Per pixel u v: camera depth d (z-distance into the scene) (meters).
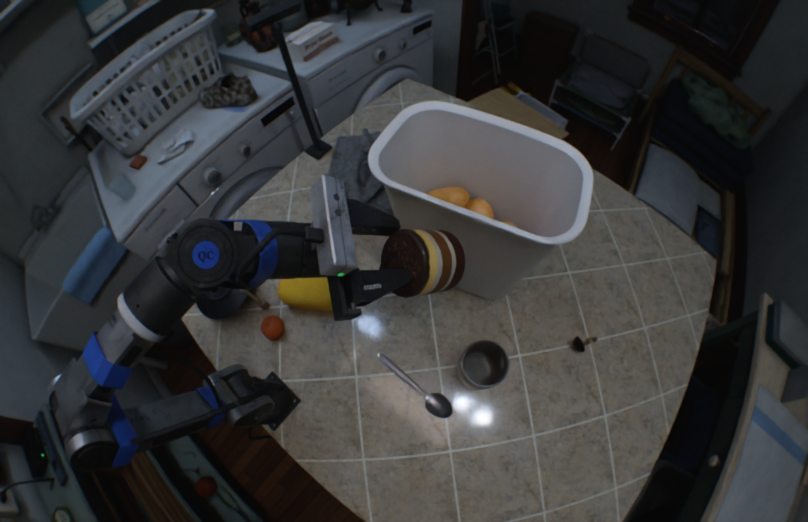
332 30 0.859
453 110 0.451
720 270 1.245
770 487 0.359
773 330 0.523
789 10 0.598
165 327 0.215
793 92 0.963
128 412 0.254
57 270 0.845
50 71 0.493
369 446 0.525
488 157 0.498
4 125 0.403
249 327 0.625
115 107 0.708
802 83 0.856
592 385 0.561
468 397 0.563
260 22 0.448
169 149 0.688
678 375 0.552
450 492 0.485
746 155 1.280
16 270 0.646
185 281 0.222
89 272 0.715
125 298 0.191
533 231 0.572
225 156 0.755
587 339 0.583
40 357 0.577
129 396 0.974
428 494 0.485
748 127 1.463
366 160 0.776
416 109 0.452
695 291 0.638
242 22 0.868
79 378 0.166
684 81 1.488
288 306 0.646
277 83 0.799
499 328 0.620
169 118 0.749
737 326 0.710
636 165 1.553
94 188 0.835
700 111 1.330
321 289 0.612
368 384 0.577
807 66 0.743
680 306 0.623
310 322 0.631
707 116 1.305
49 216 0.750
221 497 0.872
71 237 0.872
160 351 1.408
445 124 0.477
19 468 0.268
